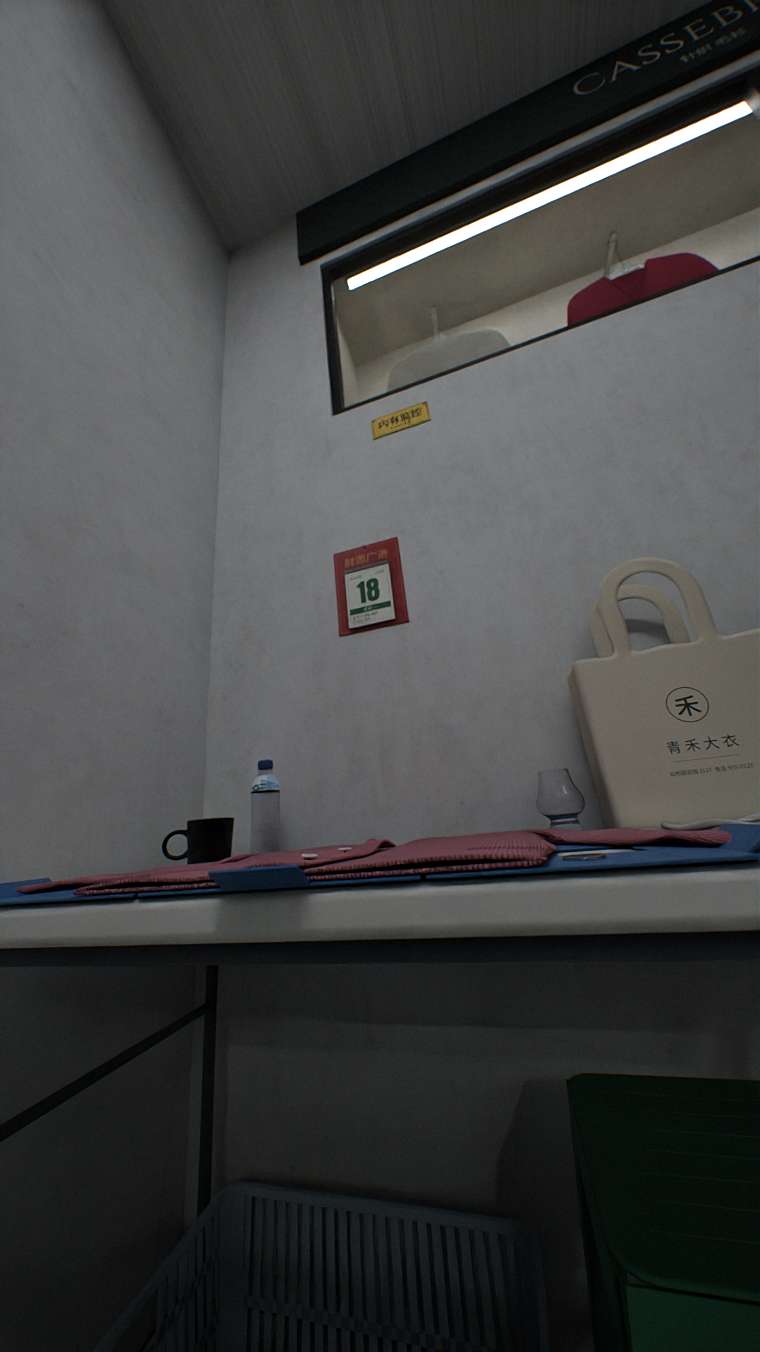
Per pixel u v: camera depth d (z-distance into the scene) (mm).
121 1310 700
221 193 1771
